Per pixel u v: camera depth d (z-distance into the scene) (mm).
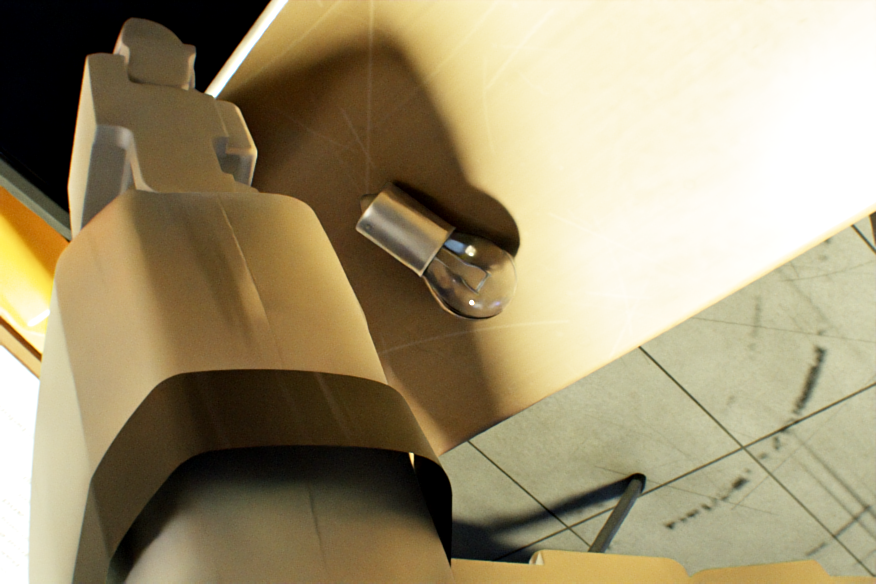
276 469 139
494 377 377
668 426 1650
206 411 134
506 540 1911
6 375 453
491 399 384
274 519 135
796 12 273
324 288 162
